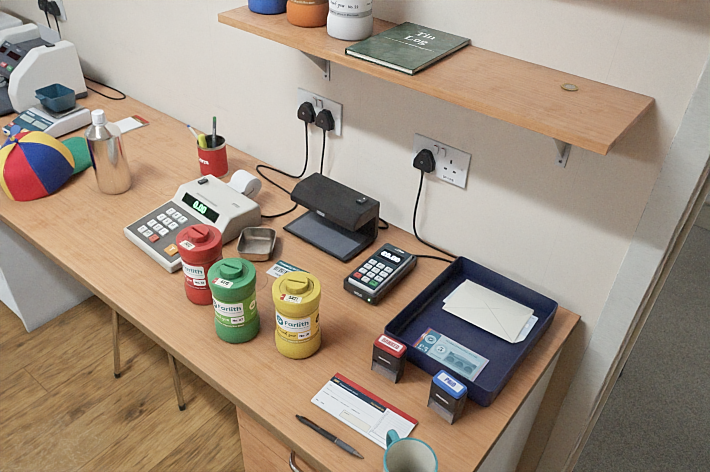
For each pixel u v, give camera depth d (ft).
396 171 4.720
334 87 4.715
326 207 4.516
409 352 3.712
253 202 4.735
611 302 3.973
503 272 4.513
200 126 6.176
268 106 5.336
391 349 3.505
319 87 4.820
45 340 7.134
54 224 4.774
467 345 3.895
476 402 3.527
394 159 4.673
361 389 3.578
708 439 6.369
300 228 4.780
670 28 3.040
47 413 6.337
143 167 5.498
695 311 7.925
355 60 3.517
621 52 3.243
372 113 4.591
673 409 6.661
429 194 4.614
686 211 3.420
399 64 3.382
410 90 4.260
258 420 3.469
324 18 3.931
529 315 4.101
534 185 3.983
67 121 5.867
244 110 5.583
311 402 3.511
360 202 4.462
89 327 7.323
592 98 3.202
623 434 6.381
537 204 4.038
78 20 6.723
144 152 5.711
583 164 3.690
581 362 4.380
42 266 6.983
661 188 3.402
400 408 3.500
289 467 3.861
